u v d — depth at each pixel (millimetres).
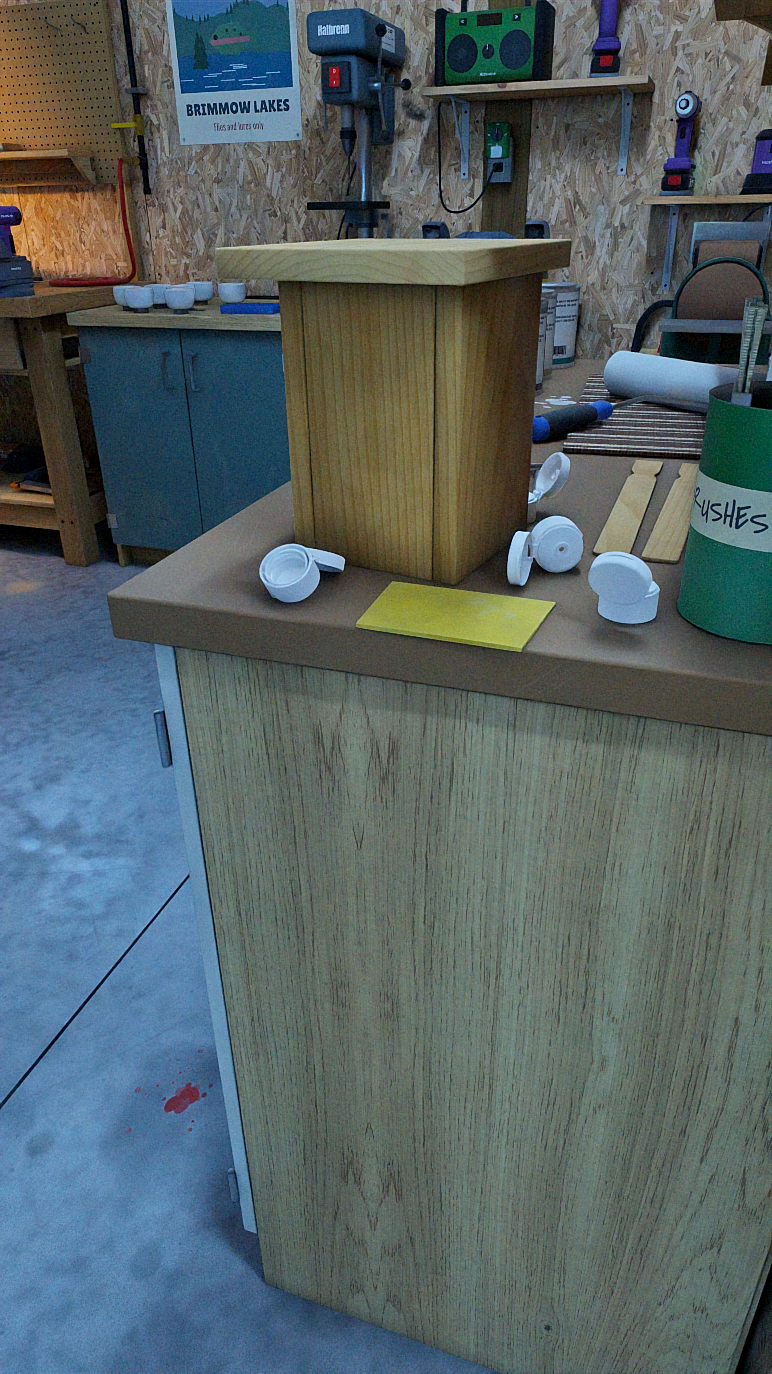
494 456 649
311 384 627
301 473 664
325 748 648
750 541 522
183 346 2690
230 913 766
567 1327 884
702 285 1636
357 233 2898
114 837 1805
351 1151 868
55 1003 1427
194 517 2957
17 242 3362
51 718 2234
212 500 2904
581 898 633
